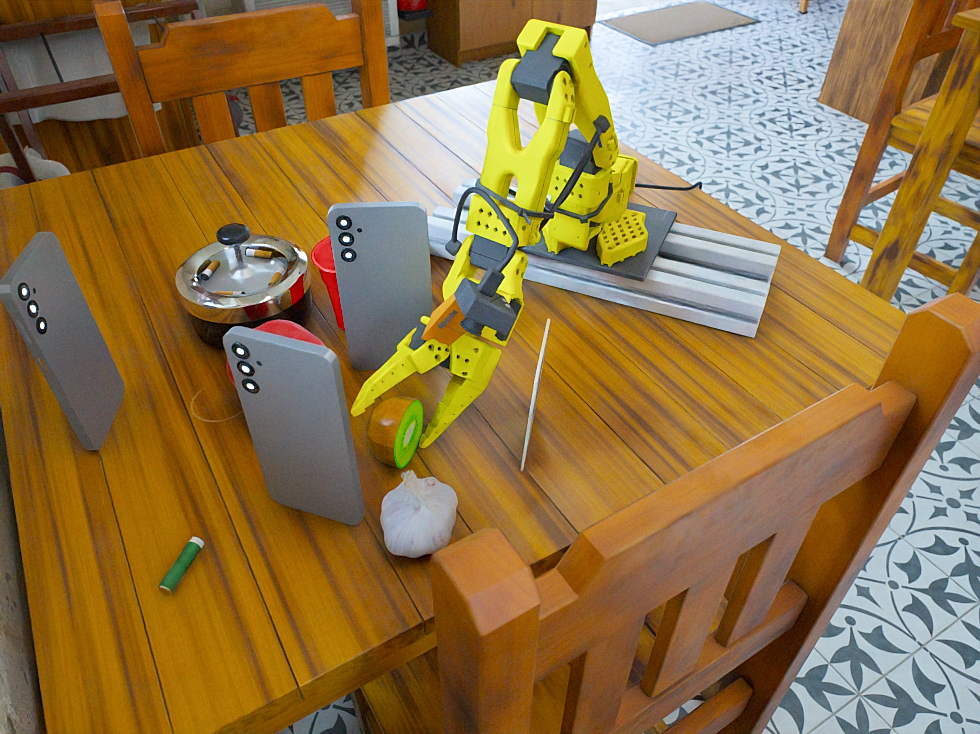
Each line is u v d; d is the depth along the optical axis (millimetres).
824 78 3251
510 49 3455
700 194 926
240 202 907
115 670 466
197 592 507
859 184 2006
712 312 717
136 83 1002
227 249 724
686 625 524
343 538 540
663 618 523
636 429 623
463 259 590
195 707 449
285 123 1149
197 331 697
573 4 3413
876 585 1367
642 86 3175
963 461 1593
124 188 933
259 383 475
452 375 673
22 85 1433
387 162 989
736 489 413
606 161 631
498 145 561
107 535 542
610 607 414
